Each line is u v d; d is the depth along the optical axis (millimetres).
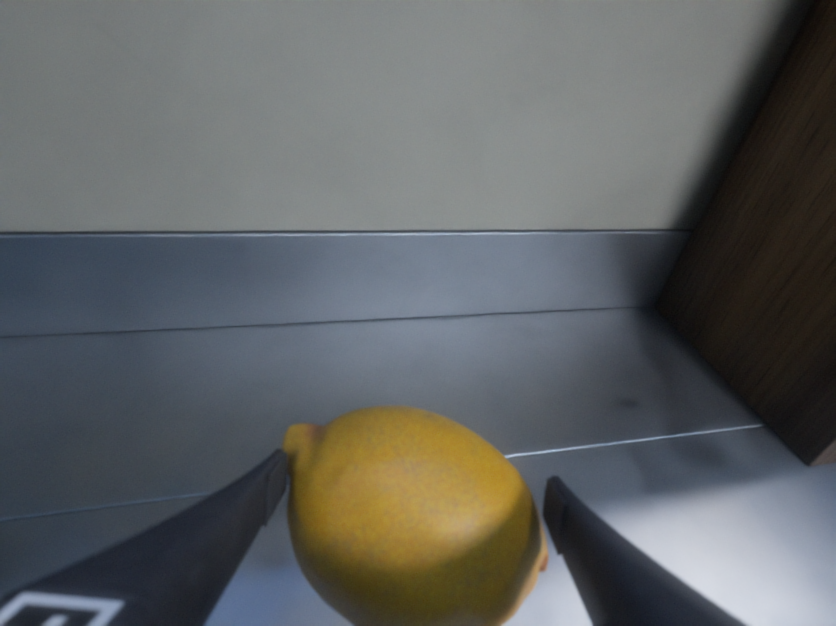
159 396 385
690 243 511
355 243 431
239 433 366
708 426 427
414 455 152
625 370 474
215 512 121
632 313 554
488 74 366
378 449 153
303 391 406
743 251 452
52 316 412
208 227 393
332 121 363
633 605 104
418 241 444
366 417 167
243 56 325
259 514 144
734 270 462
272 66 332
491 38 351
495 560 145
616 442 401
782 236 415
